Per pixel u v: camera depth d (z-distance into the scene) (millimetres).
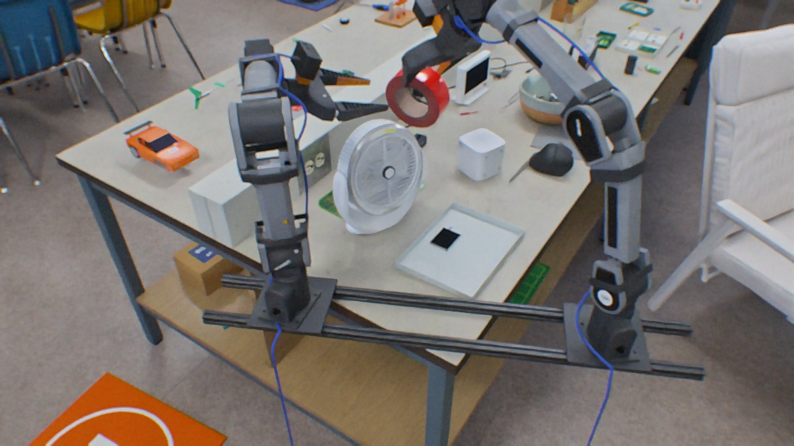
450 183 1455
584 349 1038
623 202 884
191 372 1950
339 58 1994
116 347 2028
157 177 1478
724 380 1920
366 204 1231
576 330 1070
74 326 2099
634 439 1764
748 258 1785
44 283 2260
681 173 2796
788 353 2001
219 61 3728
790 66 1656
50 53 2608
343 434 1557
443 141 1600
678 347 2022
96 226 2514
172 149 1465
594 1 2362
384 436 1511
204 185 1249
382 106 1213
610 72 1910
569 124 878
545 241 1293
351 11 2316
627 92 1807
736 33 4038
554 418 1818
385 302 1150
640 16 2269
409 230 1322
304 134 1402
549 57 890
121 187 1446
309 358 1696
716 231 1788
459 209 1373
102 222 1675
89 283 2260
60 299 2197
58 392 1893
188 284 1920
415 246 1278
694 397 1873
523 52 919
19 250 2402
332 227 1330
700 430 1786
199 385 1912
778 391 1888
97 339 2055
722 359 1983
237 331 1772
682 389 1895
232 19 4251
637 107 1737
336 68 1937
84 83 3291
